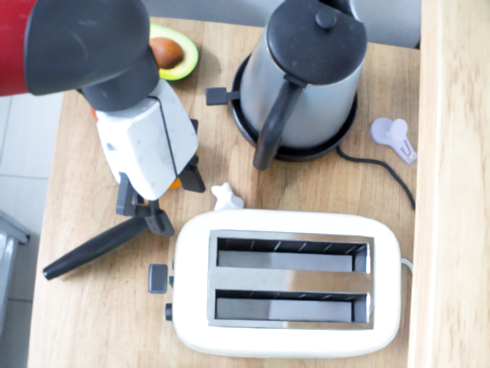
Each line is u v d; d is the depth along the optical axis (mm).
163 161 725
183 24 962
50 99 1806
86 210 908
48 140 1792
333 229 764
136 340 898
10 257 1605
